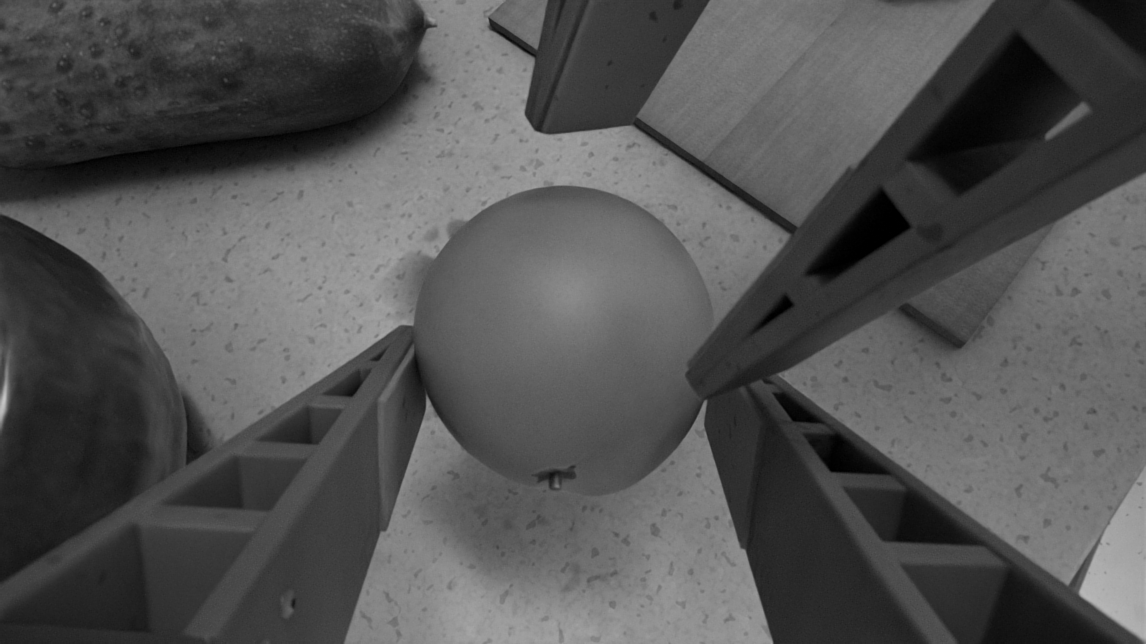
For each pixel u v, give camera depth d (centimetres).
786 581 9.8
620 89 11.0
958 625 7.8
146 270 23.0
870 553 7.5
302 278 22.5
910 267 6.5
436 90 24.4
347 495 9.4
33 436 12.8
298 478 8.2
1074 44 5.0
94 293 15.2
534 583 19.1
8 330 13.0
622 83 10.9
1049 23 5.1
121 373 14.8
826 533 8.5
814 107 22.6
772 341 8.1
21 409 12.7
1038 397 19.7
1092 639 6.6
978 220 5.9
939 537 8.5
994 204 5.7
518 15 24.6
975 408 19.7
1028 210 6.0
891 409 19.9
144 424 15.1
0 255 13.7
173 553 7.3
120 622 7.1
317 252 22.7
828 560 8.4
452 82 24.4
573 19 9.6
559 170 23.0
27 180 24.5
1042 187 5.4
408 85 24.5
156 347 16.9
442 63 24.7
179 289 22.7
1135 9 5.6
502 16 24.7
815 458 9.6
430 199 23.0
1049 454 19.2
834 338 9.3
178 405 17.2
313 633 8.2
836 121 22.4
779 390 12.2
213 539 7.3
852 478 9.2
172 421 16.8
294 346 21.8
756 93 22.9
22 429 12.7
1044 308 20.5
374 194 23.3
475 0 25.5
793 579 9.5
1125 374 19.7
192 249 23.1
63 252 15.7
